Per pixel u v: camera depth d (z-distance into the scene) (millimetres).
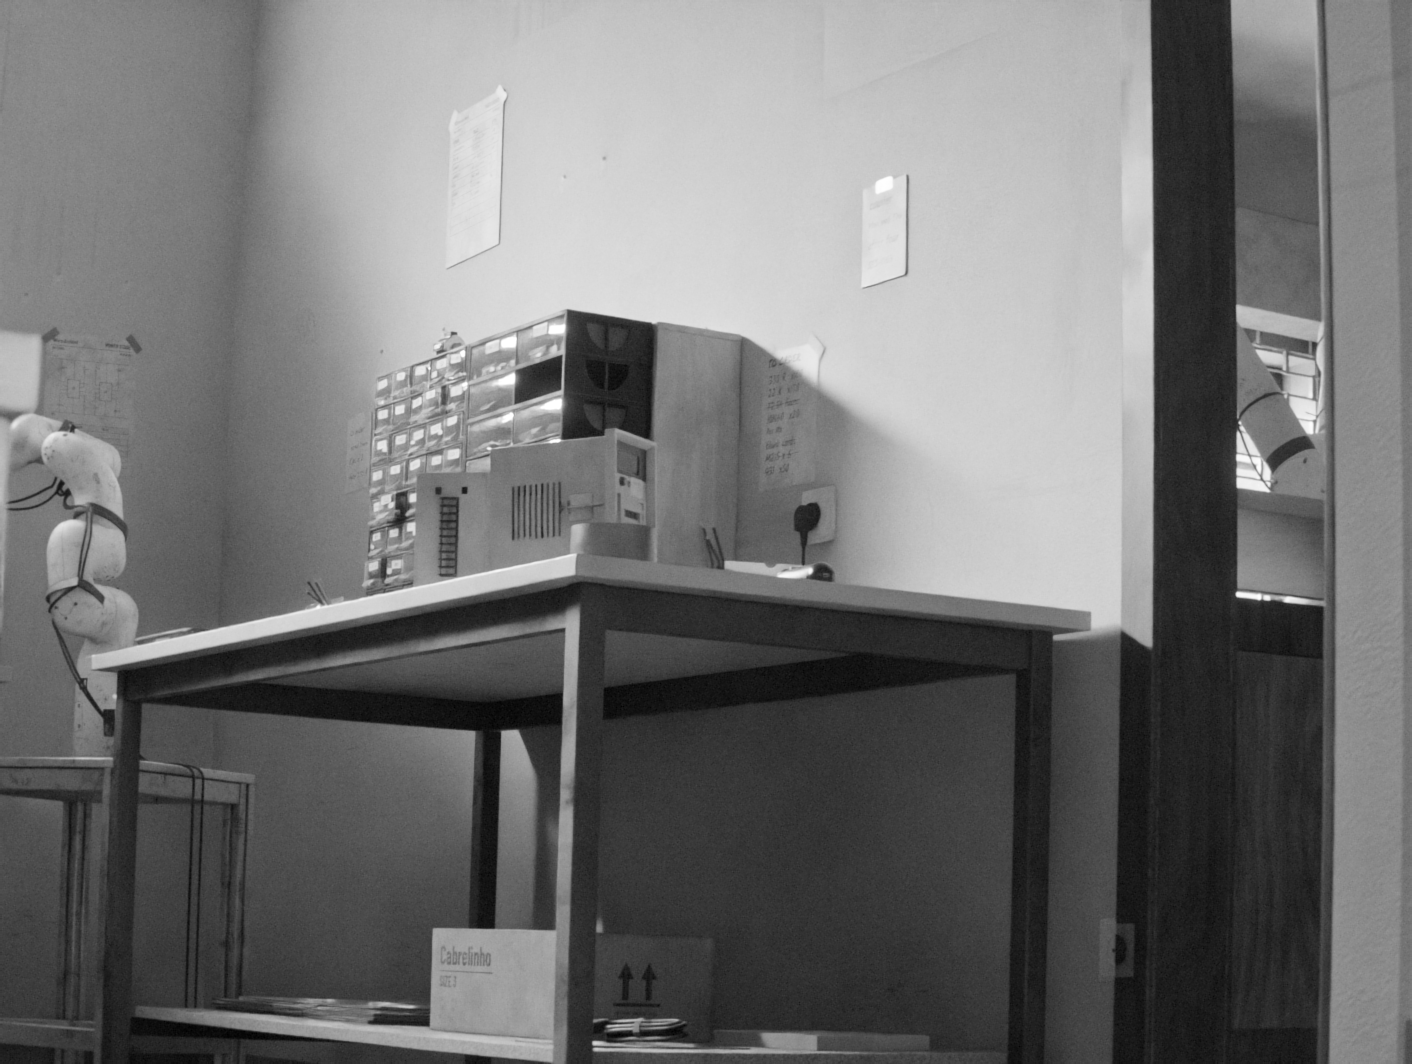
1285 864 4255
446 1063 5082
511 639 3492
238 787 4977
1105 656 3670
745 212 4527
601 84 4974
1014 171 3942
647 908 4554
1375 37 1817
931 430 4045
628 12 4921
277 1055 5707
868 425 4178
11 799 5887
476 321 5281
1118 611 3658
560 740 4849
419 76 5614
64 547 4914
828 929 4126
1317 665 4335
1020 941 3616
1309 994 4254
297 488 5896
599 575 3291
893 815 4023
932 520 4021
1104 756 3650
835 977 4098
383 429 4870
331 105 5970
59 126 6116
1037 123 3909
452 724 4880
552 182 5088
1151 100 3686
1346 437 1807
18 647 5936
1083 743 3689
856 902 4075
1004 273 3938
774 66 4500
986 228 3984
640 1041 3728
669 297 4698
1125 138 3724
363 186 5781
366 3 5878
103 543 4953
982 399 3952
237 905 4951
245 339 6226
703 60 4688
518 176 5202
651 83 4826
